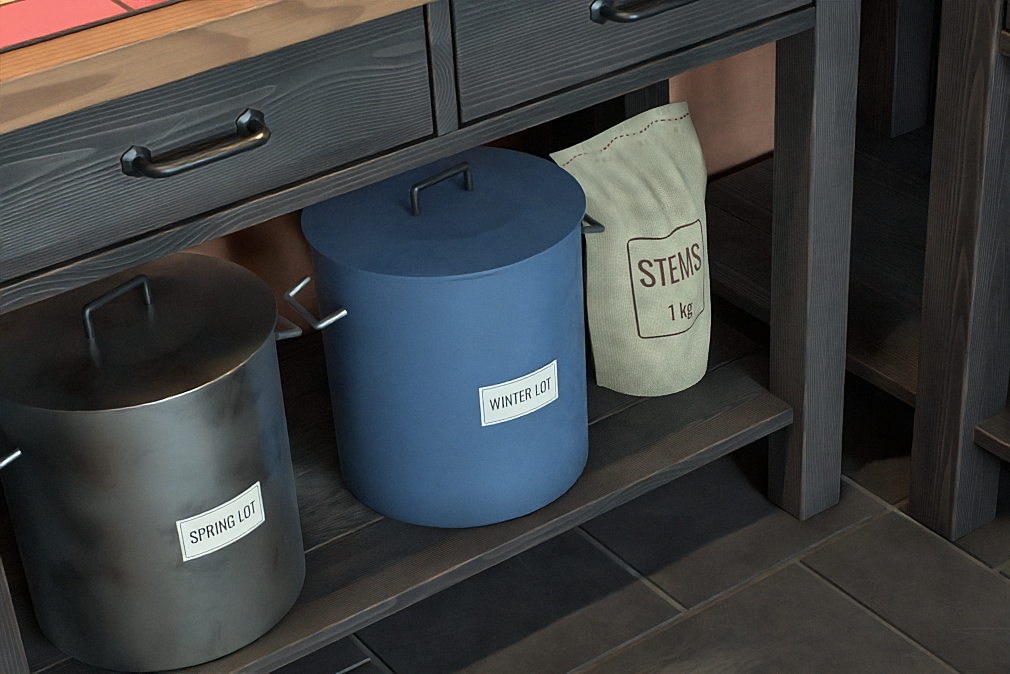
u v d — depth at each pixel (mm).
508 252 1804
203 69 1436
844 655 1971
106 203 1474
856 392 2386
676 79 2500
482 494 1922
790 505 2170
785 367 2084
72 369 1664
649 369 2111
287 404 2164
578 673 1977
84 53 1381
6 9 1455
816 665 1961
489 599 2083
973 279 1939
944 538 2130
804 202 1955
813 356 2052
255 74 1503
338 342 1888
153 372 1654
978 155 1869
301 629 1826
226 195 1535
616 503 1994
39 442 1656
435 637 2034
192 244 1536
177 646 1769
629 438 2066
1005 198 1910
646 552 2137
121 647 1768
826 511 2182
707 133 2574
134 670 1782
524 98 1672
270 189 1559
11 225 1435
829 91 1892
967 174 1891
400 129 1608
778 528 2160
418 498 1931
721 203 2516
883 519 2162
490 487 1920
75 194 1455
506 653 2005
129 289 1723
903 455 2266
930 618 2013
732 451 2293
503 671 1982
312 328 2322
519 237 1825
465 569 1903
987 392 2034
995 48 1804
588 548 2149
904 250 2380
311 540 1944
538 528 1941
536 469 1934
